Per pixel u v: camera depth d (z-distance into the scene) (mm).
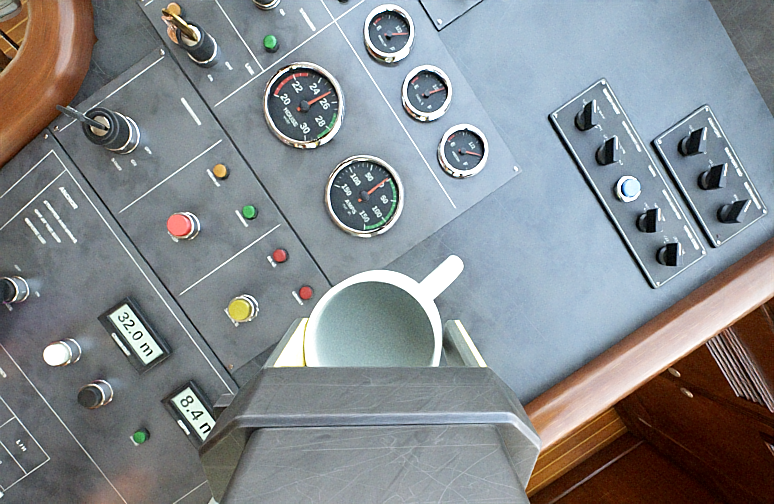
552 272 326
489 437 85
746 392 585
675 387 807
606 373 310
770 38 301
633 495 1096
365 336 234
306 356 154
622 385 308
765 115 321
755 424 626
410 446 81
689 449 943
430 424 87
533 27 309
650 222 310
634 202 319
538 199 320
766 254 314
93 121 263
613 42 312
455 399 94
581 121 306
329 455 77
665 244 323
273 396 91
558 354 332
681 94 317
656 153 320
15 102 278
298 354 146
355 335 231
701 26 313
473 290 325
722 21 313
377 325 234
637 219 319
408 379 102
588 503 1163
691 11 312
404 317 234
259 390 93
